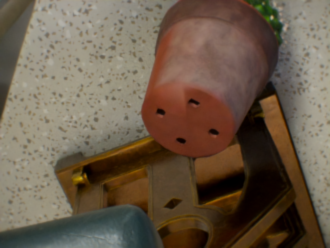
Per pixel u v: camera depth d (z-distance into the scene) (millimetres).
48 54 329
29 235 68
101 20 324
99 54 330
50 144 347
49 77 334
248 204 252
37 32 325
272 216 242
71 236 67
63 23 324
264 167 273
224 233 240
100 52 330
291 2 322
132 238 67
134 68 333
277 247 270
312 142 350
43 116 341
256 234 237
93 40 327
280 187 254
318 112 344
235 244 231
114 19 324
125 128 345
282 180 258
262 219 239
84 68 332
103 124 344
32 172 353
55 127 344
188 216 261
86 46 328
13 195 358
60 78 334
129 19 324
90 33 326
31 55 329
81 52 329
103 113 341
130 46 329
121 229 67
